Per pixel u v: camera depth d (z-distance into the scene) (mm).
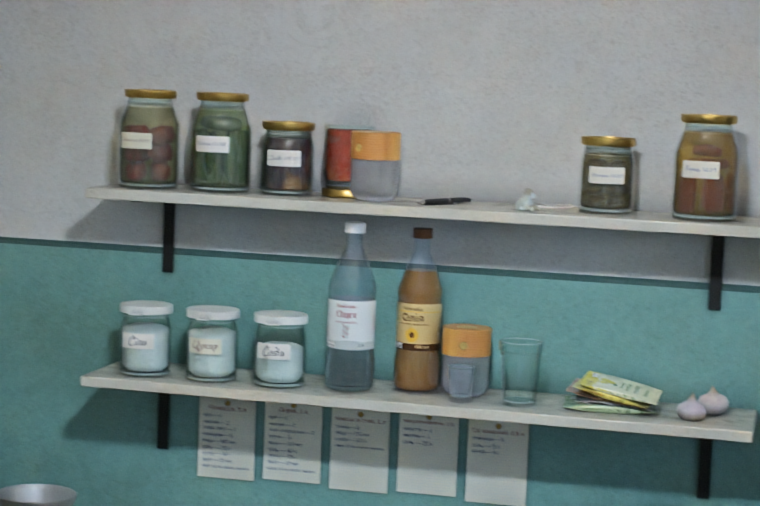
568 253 3091
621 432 3097
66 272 3306
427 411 2964
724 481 3064
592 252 3081
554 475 3131
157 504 3306
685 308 3054
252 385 3074
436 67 3115
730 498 3065
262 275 3220
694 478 3076
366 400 2987
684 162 2878
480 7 3088
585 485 3120
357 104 3153
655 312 3066
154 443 3296
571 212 2949
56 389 3332
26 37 3283
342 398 2996
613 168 2928
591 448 3112
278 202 2991
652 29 3025
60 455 3341
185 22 3212
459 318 3145
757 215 3012
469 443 3157
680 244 3046
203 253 3242
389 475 3199
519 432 3135
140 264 3272
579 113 3065
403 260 3159
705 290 3043
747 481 3055
